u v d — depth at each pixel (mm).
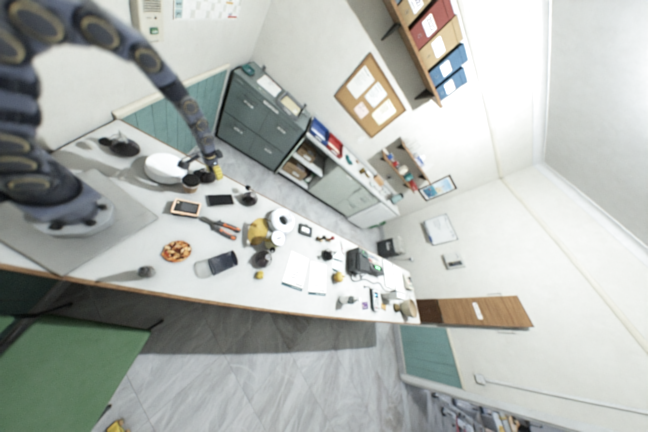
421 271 2866
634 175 1121
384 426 1813
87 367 541
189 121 380
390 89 1694
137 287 478
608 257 1458
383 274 1426
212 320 1196
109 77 512
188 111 356
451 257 2533
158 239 561
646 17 691
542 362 1495
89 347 563
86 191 366
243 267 731
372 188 2429
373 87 1694
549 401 1362
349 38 1399
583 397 1244
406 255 3230
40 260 365
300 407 1334
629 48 807
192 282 581
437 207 3168
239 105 1543
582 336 1387
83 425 486
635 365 1134
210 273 633
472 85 1580
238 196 859
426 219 3240
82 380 523
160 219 588
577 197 1779
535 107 1650
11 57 160
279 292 799
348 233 3010
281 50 1509
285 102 1652
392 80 1634
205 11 723
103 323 615
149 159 591
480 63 1417
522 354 1616
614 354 1225
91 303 839
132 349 635
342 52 1487
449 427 2700
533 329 1637
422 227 3232
